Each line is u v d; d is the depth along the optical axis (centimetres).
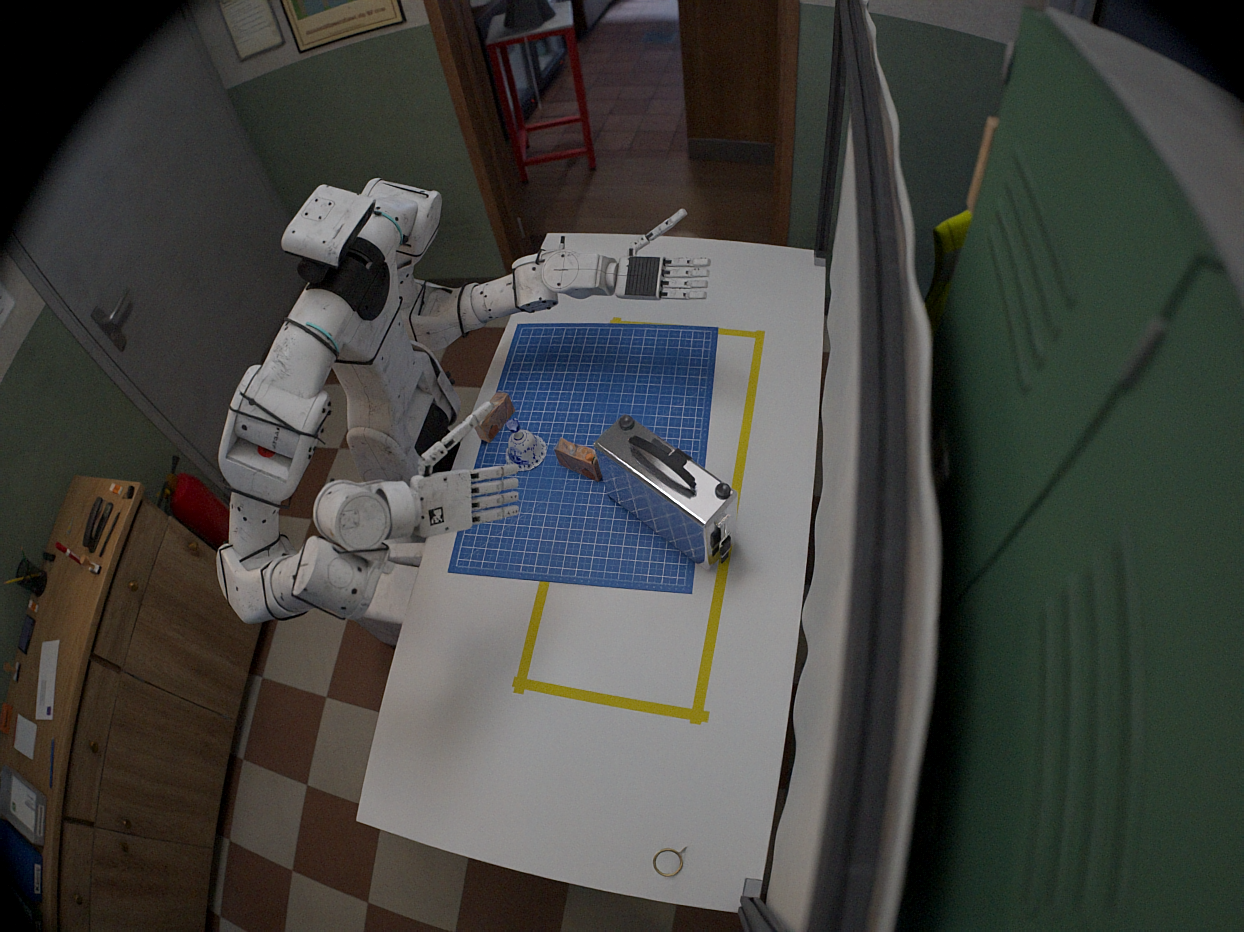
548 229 277.7
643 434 110.2
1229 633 15.5
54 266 110.8
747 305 143.9
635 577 119.5
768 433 129.9
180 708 158.5
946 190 178.4
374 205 80.6
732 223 271.1
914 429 44.4
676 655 113.7
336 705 196.6
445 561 123.5
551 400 136.2
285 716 195.6
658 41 367.3
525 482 128.8
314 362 81.2
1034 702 31.6
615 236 156.6
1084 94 23.7
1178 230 17.9
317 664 202.5
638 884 98.8
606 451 109.4
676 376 136.5
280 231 219.2
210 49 134.4
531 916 168.7
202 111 148.3
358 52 150.4
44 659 116.3
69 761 110.0
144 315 158.7
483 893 171.8
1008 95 35.6
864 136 54.0
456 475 87.9
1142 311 22.0
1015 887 28.1
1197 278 17.2
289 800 184.0
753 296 145.0
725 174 287.6
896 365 42.1
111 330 144.5
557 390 137.2
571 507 125.9
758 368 136.4
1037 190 33.0
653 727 109.1
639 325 143.0
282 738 192.6
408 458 117.4
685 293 112.2
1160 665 19.8
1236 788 13.4
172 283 167.9
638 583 119.0
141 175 133.7
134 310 153.2
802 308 142.8
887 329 44.3
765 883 169.3
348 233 75.4
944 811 42.9
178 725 157.2
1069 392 30.6
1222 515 16.5
